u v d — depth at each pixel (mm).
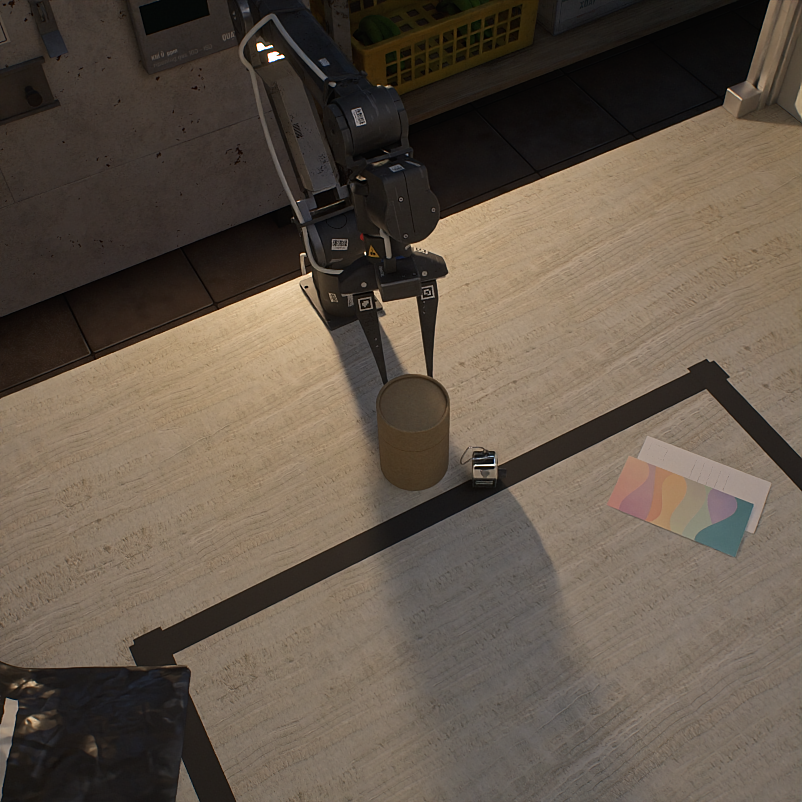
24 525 1196
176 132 2143
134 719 1047
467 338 1351
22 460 1252
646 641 1092
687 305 1377
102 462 1247
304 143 1248
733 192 1507
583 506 1194
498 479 1218
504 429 1262
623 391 1293
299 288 1413
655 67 2874
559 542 1166
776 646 1085
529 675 1073
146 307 2375
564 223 1477
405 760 1023
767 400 1279
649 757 1019
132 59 1972
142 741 1033
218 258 2465
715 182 1521
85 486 1227
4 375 2264
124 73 1985
